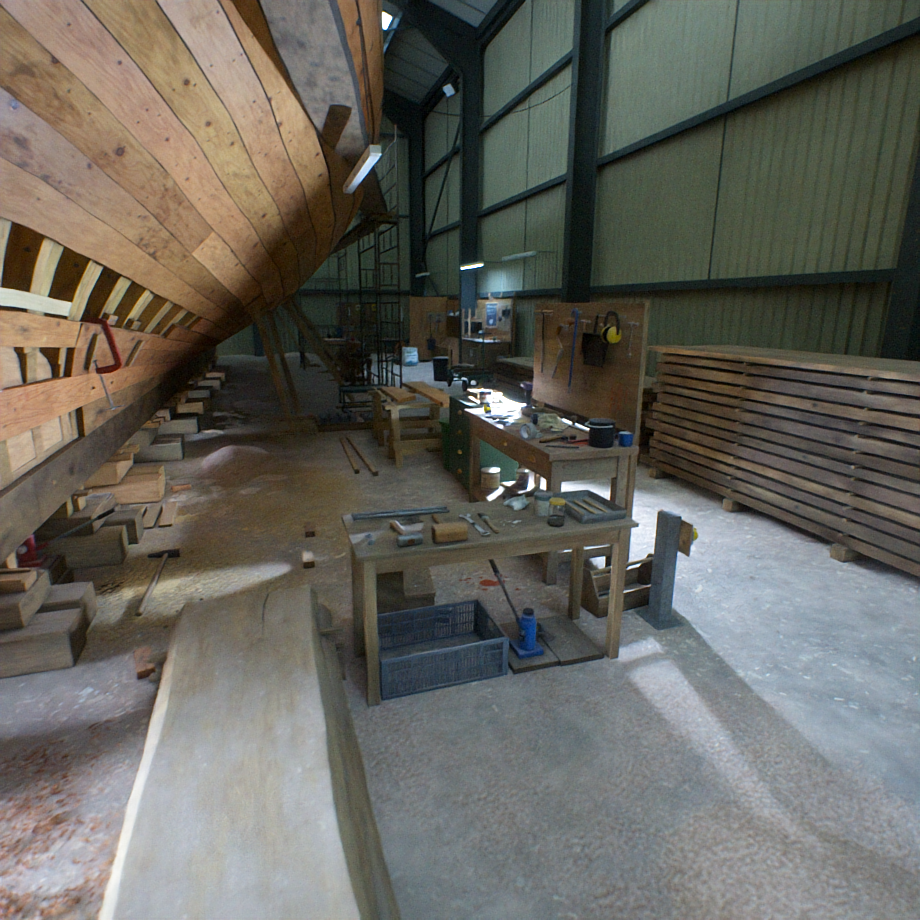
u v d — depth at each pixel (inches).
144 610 131.48
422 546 95.81
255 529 179.35
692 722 96.80
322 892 54.32
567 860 72.60
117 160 132.86
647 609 132.56
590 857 73.01
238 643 94.24
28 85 102.54
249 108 150.91
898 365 158.69
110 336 168.09
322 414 327.47
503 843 74.86
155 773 68.02
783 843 72.83
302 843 59.26
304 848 58.71
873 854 73.26
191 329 250.57
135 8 108.02
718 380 199.04
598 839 75.48
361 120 171.51
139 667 107.93
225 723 76.20
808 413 166.43
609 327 142.10
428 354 724.24
